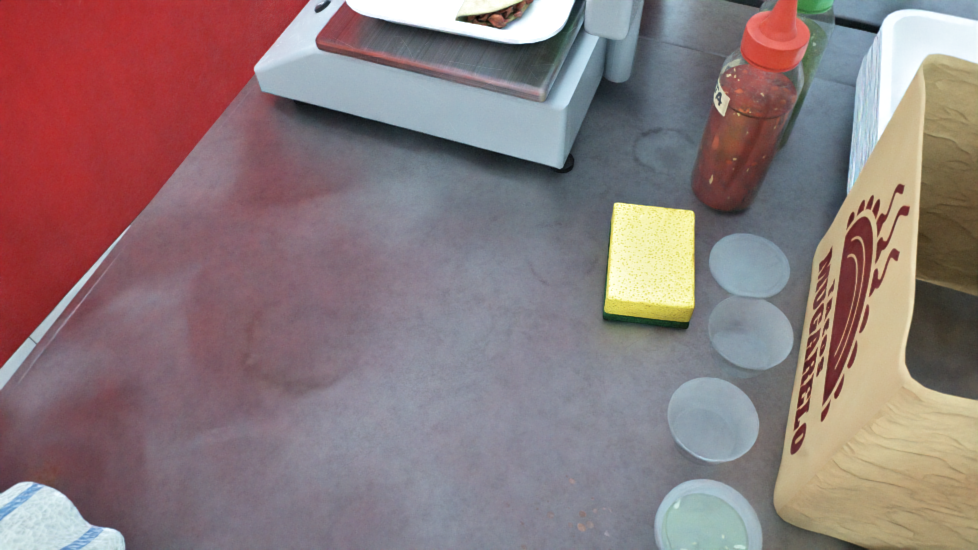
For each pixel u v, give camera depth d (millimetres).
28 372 552
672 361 548
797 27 506
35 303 1578
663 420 522
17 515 423
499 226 622
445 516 487
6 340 1538
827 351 468
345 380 544
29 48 1360
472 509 489
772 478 496
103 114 1576
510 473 502
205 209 639
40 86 1410
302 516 488
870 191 480
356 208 636
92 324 575
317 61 638
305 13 714
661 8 785
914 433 344
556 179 651
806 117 690
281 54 663
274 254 610
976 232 528
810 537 474
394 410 530
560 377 542
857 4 786
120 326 574
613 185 646
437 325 569
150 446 517
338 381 544
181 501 495
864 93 645
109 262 608
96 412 532
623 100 706
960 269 563
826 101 701
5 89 1343
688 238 574
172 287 593
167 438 520
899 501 405
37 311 1590
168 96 1736
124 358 557
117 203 1703
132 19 1559
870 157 497
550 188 645
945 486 374
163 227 629
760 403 528
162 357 557
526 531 480
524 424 522
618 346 556
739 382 537
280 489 499
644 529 479
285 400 536
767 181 645
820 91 709
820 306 527
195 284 595
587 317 571
